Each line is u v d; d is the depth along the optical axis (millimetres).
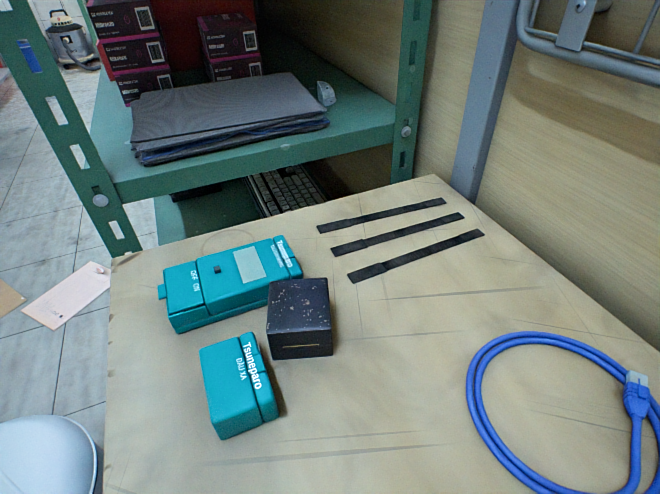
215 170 479
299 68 753
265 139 508
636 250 331
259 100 556
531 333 328
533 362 312
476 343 328
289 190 884
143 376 316
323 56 855
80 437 632
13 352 1274
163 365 323
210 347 299
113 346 340
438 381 303
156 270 413
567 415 278
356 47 701
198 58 767
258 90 592
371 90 642
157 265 419
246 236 452
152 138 468
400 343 331
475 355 314
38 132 2680
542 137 388
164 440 276
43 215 1887
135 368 322
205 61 703
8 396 1153
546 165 392
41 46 341
